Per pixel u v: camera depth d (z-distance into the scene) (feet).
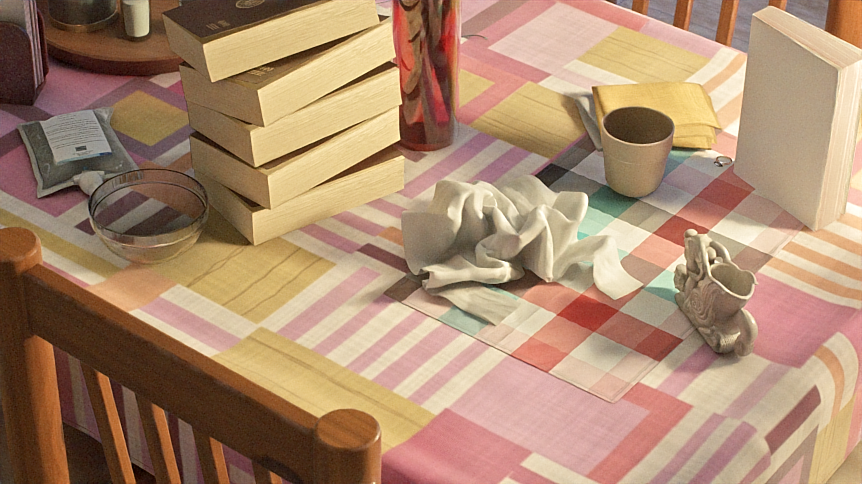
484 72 8.939
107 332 6.175
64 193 8.123
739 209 8.096
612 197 8.151
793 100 7.834
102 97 8.725
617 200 8.135
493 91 8.809
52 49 8.928
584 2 9.429
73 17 9.057
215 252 7.810
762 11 7.894
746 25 14.410
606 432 6.982
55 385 6.702
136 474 8.328
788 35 7.743
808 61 7.679
